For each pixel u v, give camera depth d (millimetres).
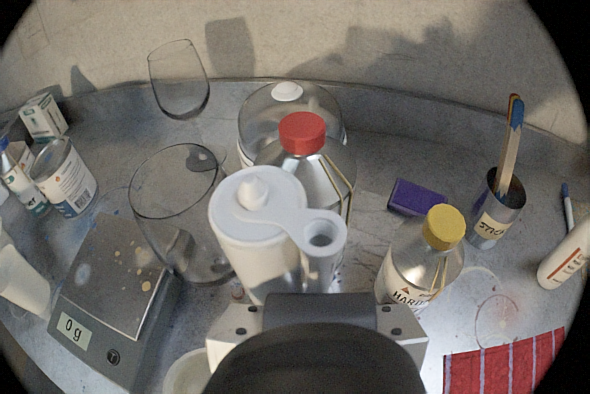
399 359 86
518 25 253
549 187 390
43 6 381
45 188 381
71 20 429
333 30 397
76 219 458
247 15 406
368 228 396
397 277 252
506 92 360
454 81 394
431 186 427
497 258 334
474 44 325
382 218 403
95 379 282
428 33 347
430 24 333
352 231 396
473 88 387
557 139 349
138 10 415
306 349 86
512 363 230
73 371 285
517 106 250
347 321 134
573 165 361
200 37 456
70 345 274
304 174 236
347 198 254
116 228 377
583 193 361
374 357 82
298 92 360
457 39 333
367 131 517
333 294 152
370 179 448
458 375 247
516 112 254
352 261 369
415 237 237
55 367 284
